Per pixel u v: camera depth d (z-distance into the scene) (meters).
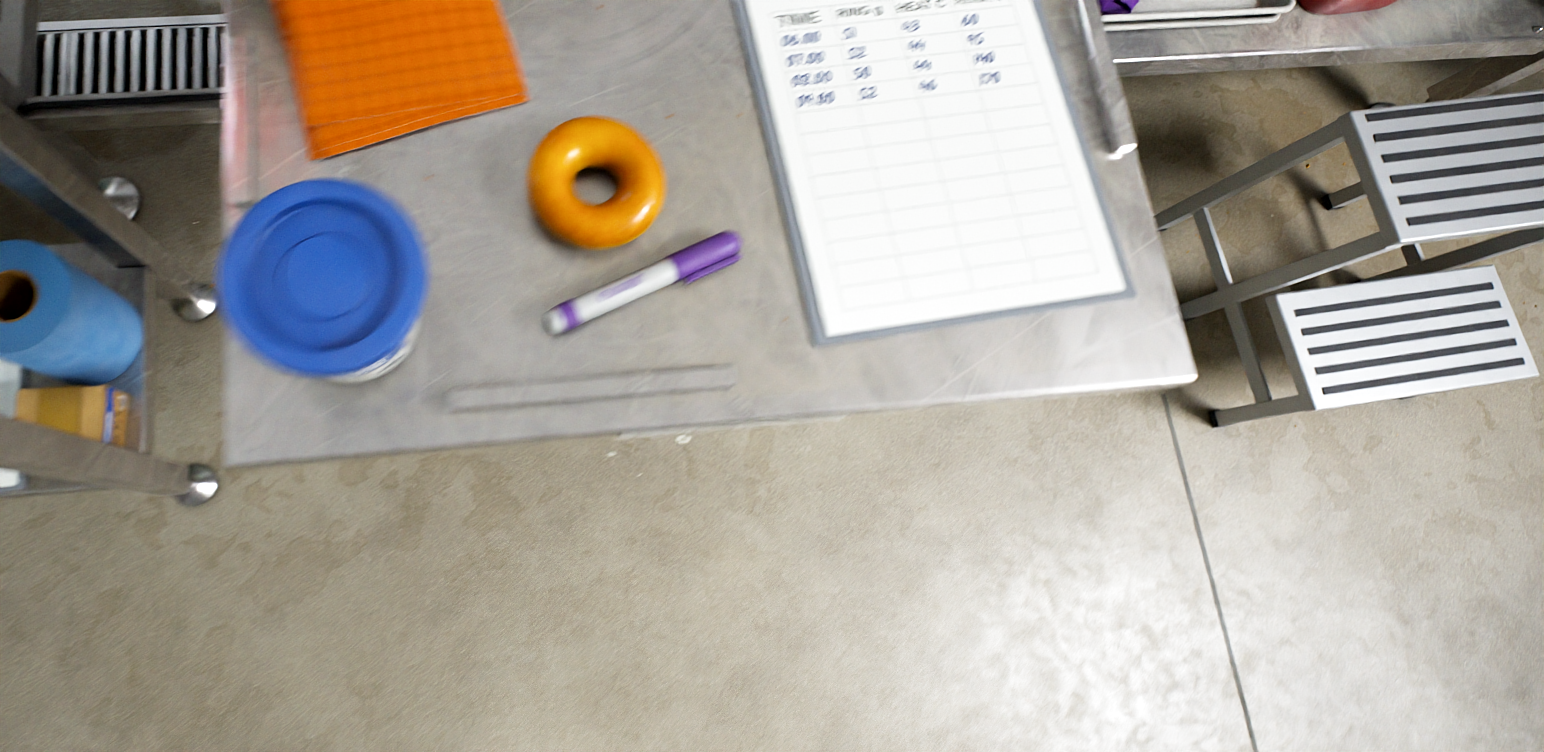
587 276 0.577
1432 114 1.203
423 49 0.597
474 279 0.571
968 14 0.642
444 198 0.583
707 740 1.315
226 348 0.549
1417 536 1.472
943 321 0.584
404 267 0.468
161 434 1.367
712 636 1.352
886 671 1.358
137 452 1.095
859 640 1.366
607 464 1.405
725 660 1.345
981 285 0.590
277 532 1.344
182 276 1.304
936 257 0.593
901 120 0.617
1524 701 1.417
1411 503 1.486
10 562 1.306
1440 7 1.345
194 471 1.341
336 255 0.472
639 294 0.562
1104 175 0.623
